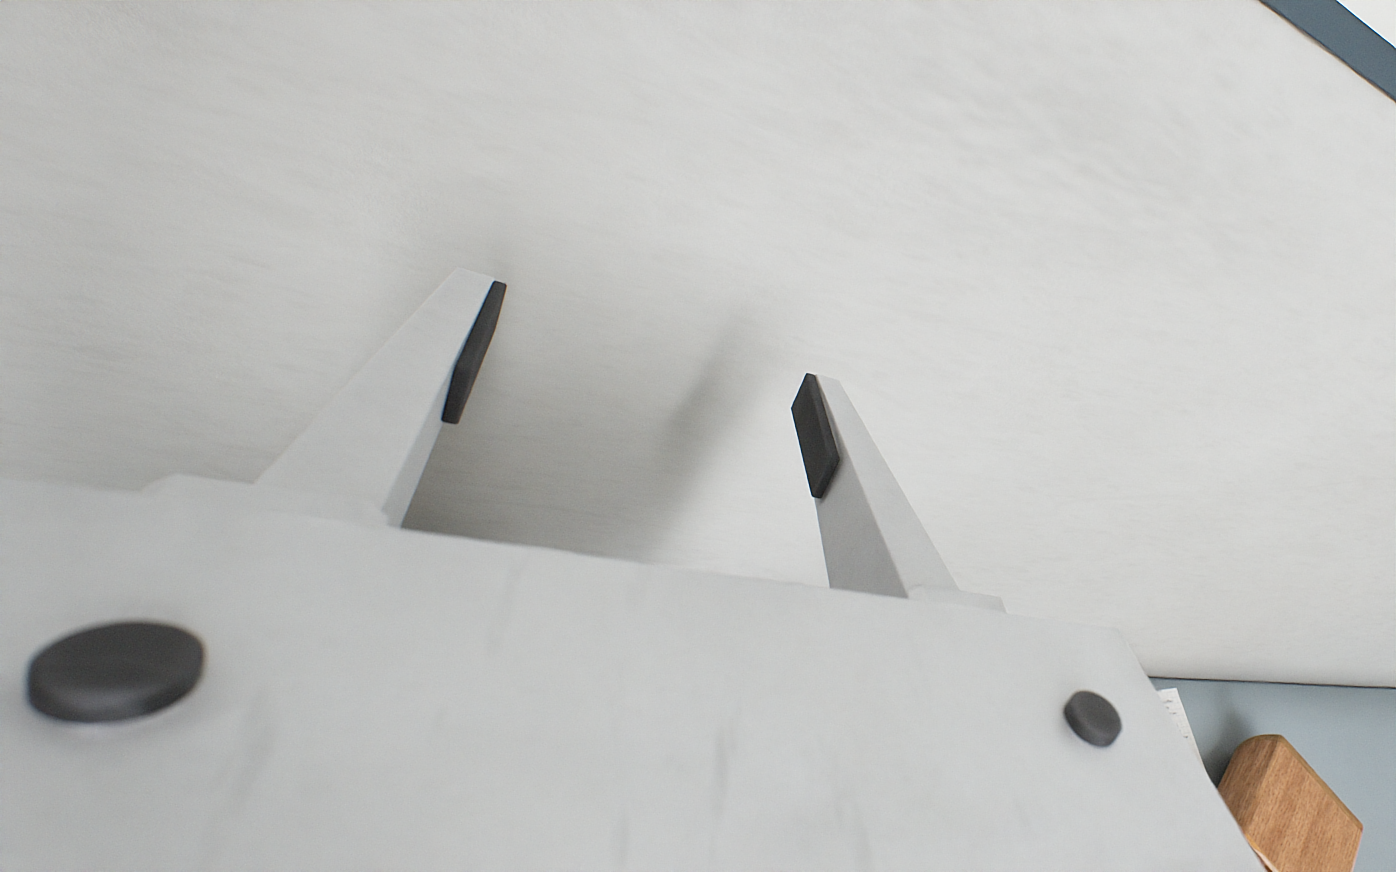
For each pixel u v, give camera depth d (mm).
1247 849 74
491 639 53
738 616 66
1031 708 76
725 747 55
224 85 171
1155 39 200
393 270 216
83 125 172
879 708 66
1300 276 284
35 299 204
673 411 285
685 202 215
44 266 197
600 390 269
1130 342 298
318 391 247
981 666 77
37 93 166
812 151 209
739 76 189
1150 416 341
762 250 233
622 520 336
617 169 203
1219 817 76
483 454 286
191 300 213
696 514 342
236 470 270
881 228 234
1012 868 59
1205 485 402
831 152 210
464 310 116
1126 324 289
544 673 53
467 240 213
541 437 284
